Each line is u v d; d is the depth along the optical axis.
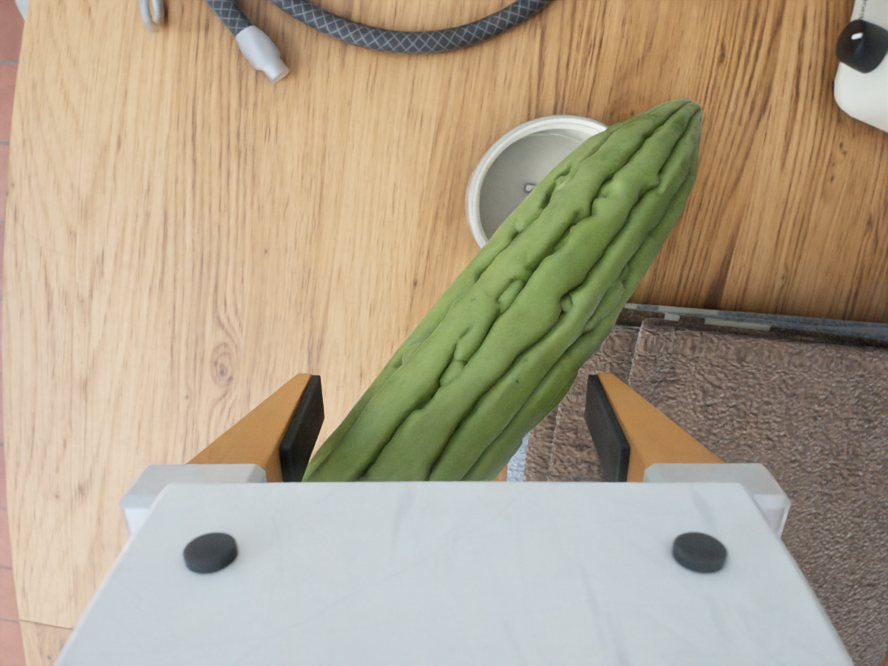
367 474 0.135
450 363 0.140
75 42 0.339
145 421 0.393
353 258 0.378
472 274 0.150
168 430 0.395
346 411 0.400
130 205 0.362
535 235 0.145
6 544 1.375
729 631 0.068
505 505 0.088
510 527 0.084
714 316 0.361
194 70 0.348
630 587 0.075
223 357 0.387
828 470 0.338
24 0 0.703
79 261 0.368
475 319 0.140
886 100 0.311
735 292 0.399
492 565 0.078
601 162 0.154
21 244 0.363
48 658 0.430
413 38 0.340
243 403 0.394
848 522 0.346
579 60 0.360
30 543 0.407
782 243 0.394
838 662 0.063
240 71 0.349
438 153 0.367
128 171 0.358
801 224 0.391
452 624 0.070
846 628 0.365
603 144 0.161
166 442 0.397
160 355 0.384
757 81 0.369
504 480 0.419
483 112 0.363
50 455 0.394
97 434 0.393
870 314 0.409
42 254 0.365
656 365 0.310
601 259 0.147
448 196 0.373
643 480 0.113
